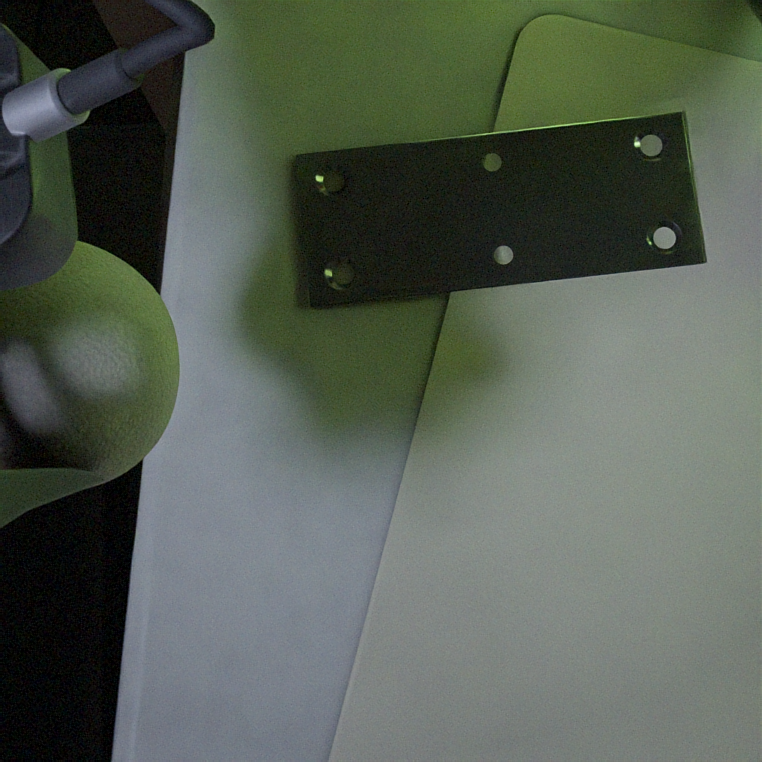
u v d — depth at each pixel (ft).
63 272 1.745
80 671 4.474
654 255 2.211
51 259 1.336
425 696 2.113
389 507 2.170
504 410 2.183
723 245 2.217
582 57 2.278
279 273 2.239
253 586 2.156
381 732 2.106
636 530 2.145
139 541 2.181
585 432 2.173
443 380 2.194
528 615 2.128
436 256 2.222
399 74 2.290
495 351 2.200
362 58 2.297
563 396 2.184
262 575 2.158
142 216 5.067
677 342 2.193
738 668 2.105
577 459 2.167
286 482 2.182
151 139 5.155
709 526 2.143
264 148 2.276
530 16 2.300
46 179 1.320
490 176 2.242
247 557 2.164
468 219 2.231
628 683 2.107
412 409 2.195
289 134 2.279
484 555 2.146
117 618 4.680
